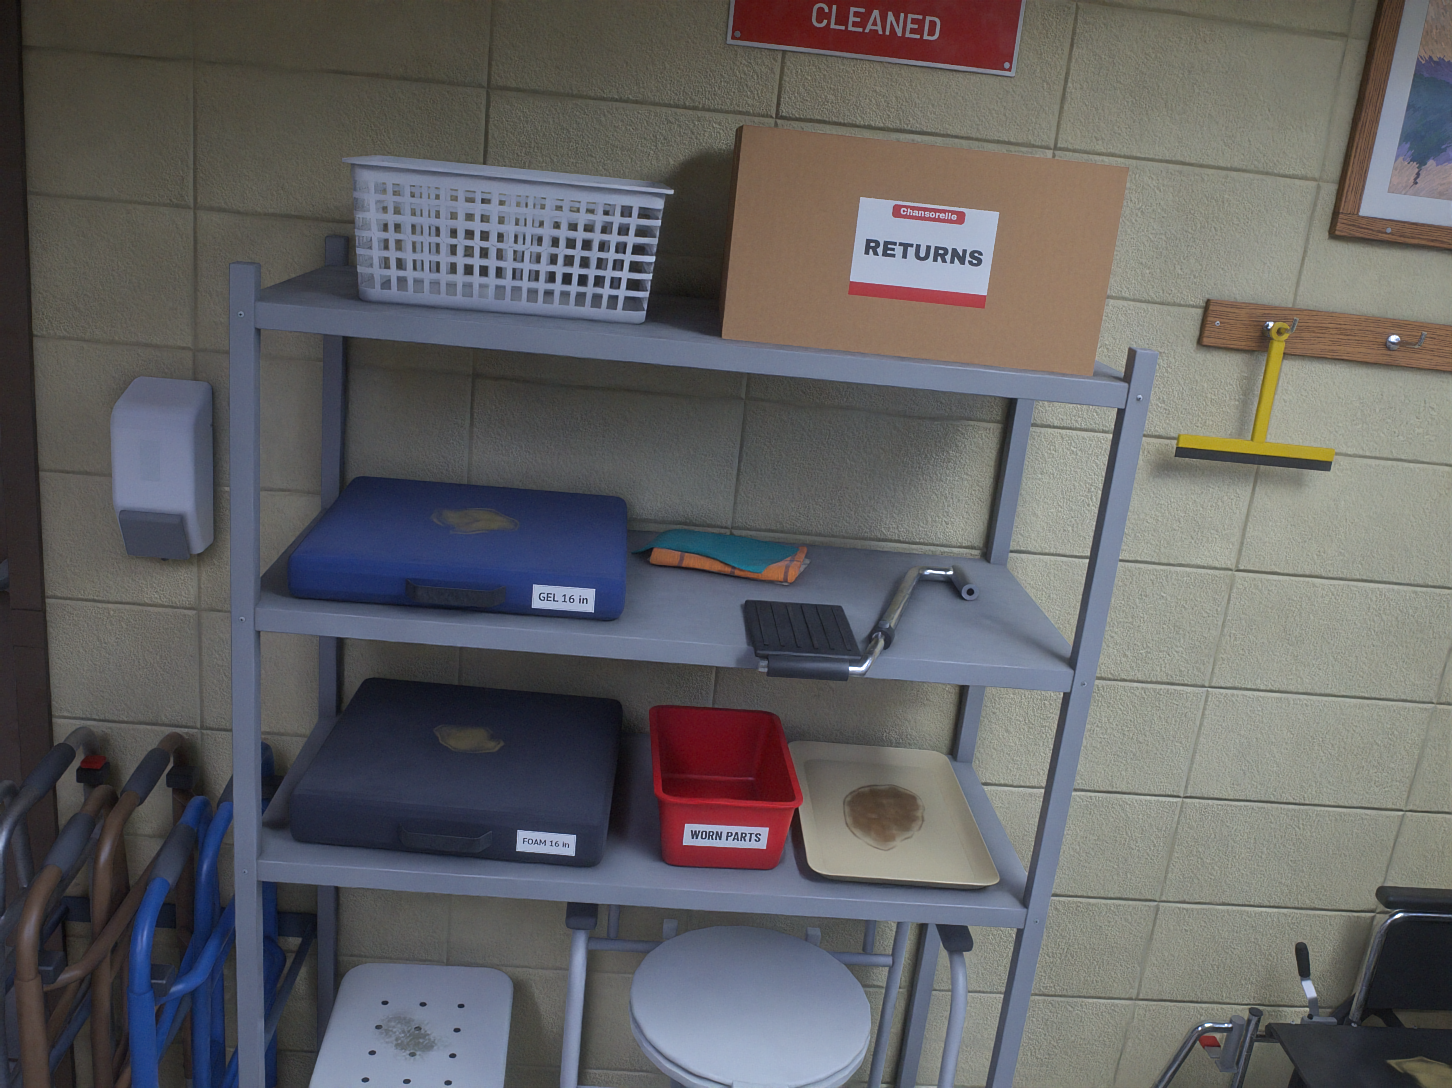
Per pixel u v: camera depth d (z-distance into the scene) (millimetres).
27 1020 1531
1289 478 2027
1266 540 2055
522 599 1573
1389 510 2051
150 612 1999
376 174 1450
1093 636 1584
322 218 1841
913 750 2082
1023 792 2164
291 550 1734
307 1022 2228
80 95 1776
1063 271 1491
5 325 1850
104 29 1753
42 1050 1554
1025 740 2136
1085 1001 2294
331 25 1767
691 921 2205
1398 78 1840
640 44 1795
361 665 2041
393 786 1687
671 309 1724
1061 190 1464
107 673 2025
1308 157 1883
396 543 1617
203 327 1877
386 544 1609
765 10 1785
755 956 2071
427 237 1481
